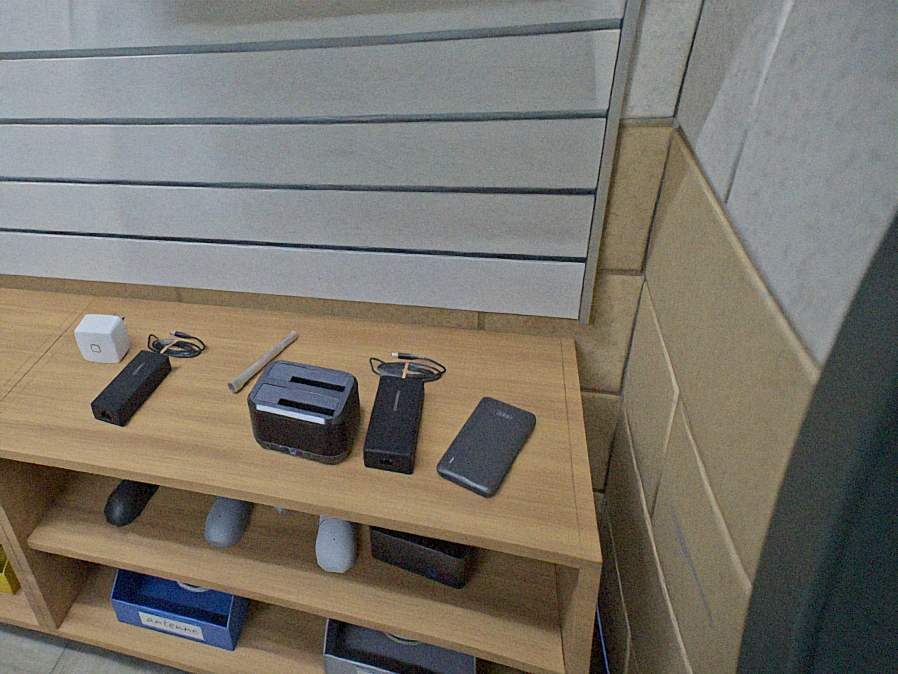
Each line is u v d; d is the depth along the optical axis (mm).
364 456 797
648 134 799
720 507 597
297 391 824
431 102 834
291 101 890
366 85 848
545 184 844
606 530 1081
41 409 974
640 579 855
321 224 975
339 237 977
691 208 695
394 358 971
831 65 451
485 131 832
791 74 499
